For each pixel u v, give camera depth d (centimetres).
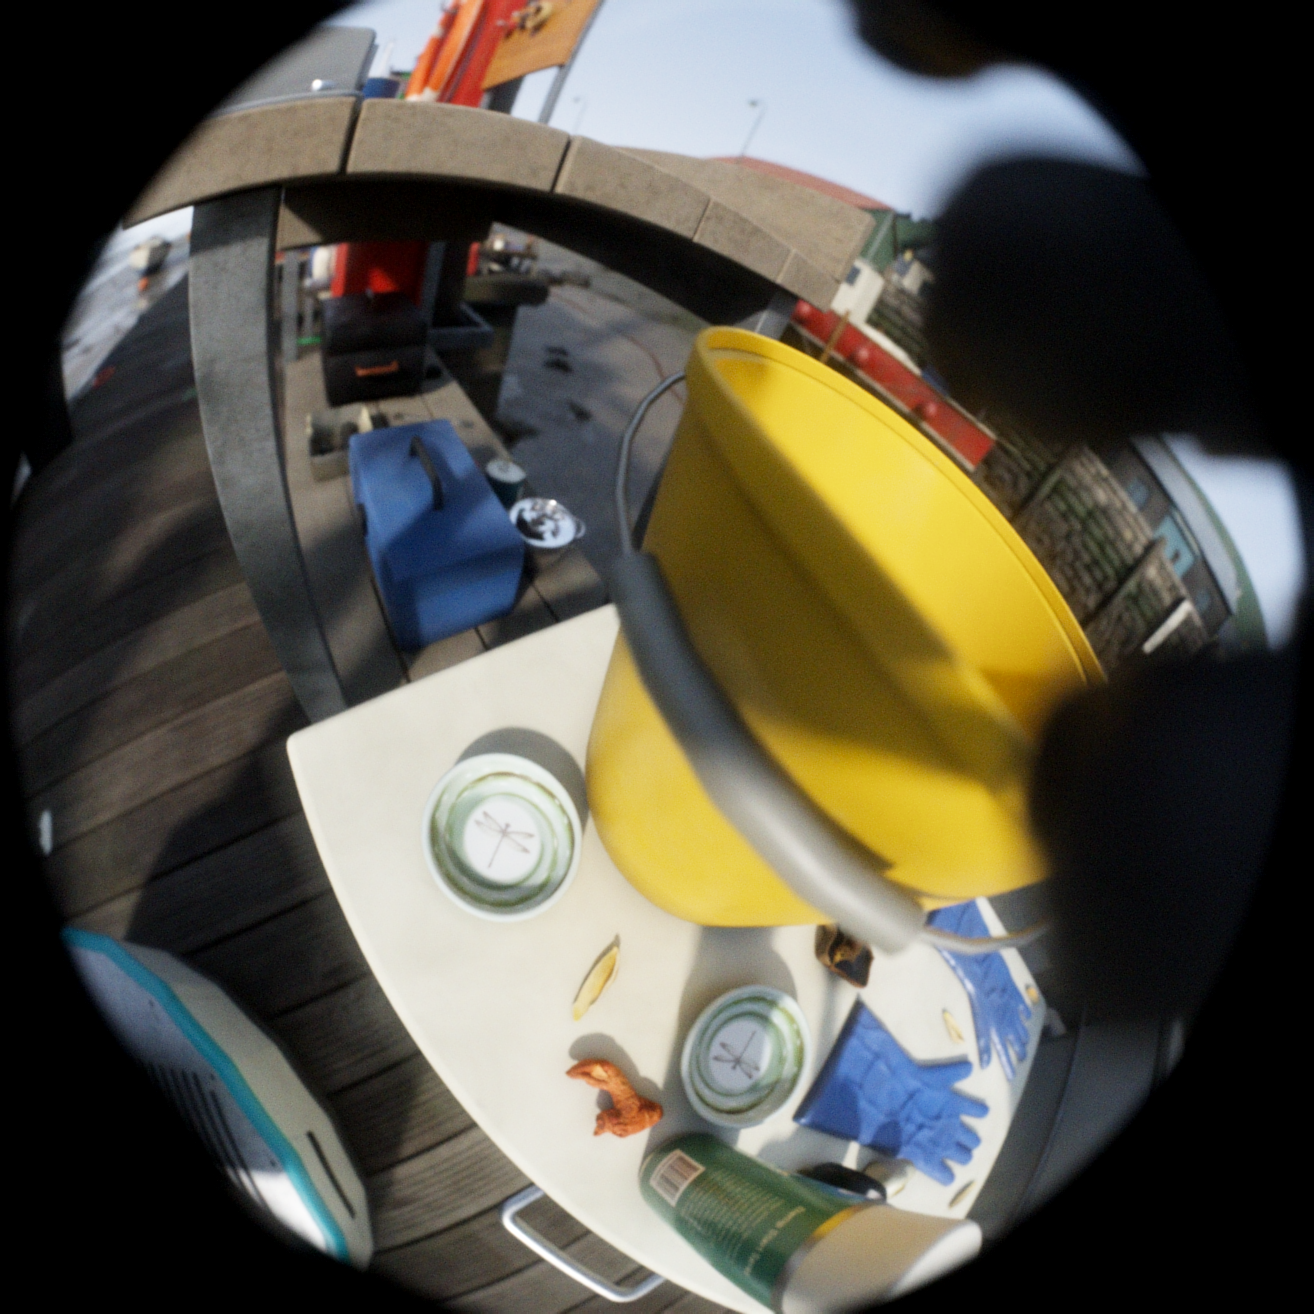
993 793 5.9
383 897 18.8
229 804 48.4
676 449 13.2
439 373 104.0
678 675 9.3
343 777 21.6
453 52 43.5
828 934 26.5
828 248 33.4
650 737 15.8
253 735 57.6
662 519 14.0
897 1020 23.7
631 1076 17.5
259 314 11.9
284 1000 35.6
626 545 11.6
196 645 58.3
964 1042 22.3
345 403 83.6
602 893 24.3
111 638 43.4
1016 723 19.6
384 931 17.7
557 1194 11.0
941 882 8.9
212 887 38.6
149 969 14.3
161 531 63.5
